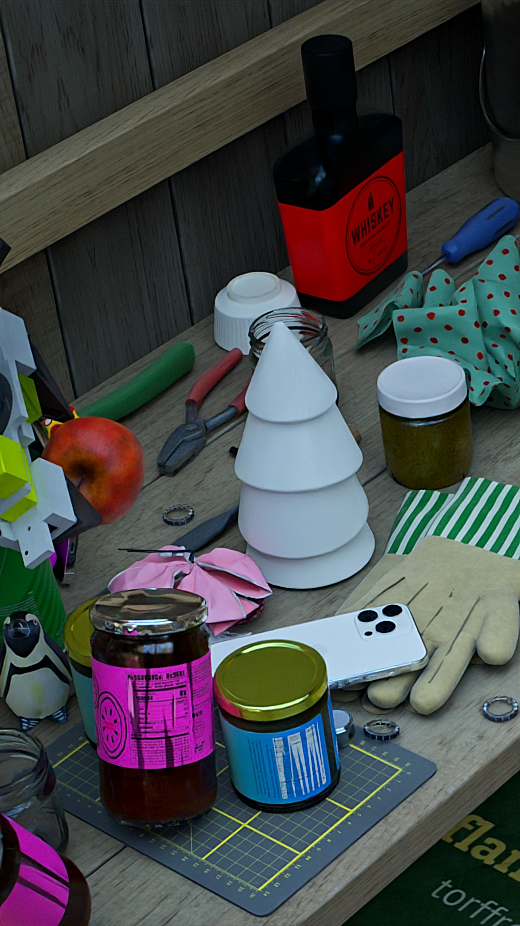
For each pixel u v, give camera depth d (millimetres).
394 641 1673
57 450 1530
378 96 2228
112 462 1530
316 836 1572
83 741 1661
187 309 2133
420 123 2291
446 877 2399
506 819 2462
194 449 1922
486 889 2382
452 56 2290
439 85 2291
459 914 2356
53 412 1559
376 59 2153
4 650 1648
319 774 1581
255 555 1786
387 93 2236
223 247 2139
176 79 2014
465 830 2452
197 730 1542
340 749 1637
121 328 2076
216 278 2147
